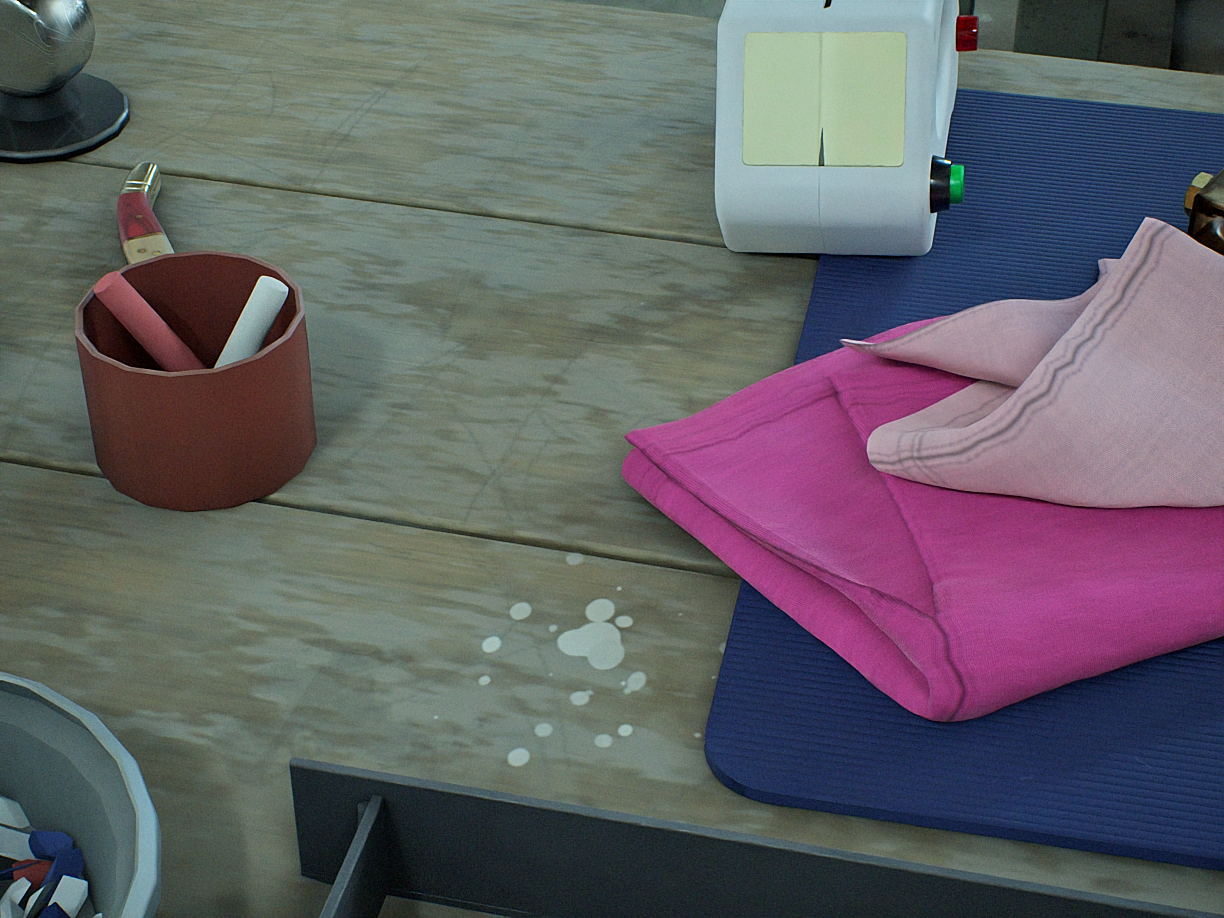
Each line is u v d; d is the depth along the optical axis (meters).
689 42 0.915
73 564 0.649
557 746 0.590
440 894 0.544
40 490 0.677
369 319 0.751
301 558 0.651
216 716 0.599
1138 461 0.625
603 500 0.674
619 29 0.924
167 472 0.659
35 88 0.832
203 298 0.699
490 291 0.765
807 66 0.743
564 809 0.517
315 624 0.628
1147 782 0.574
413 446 0.695
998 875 0.555
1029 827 0.561
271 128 0.856
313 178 0.826
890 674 0.594
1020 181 0.816
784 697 0.598
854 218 0.749
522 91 0.880
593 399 0.715
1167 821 0.563
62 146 0.835
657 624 0.629
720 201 0.756
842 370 0.696
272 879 0.553
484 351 0.737
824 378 0.693
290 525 0.664
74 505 0.671
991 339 0.662
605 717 0.599
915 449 0.635
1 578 0.644
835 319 0.743
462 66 0.897
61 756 0.544
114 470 0.670
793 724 0.590
